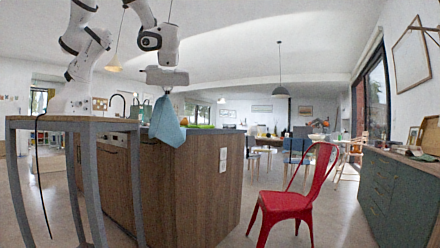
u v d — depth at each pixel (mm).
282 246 1174
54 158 2441
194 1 1993
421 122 930
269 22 2413
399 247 578
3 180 1515
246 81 5743
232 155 1357
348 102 6119
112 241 1095
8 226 786
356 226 1287
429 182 471
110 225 1308
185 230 899
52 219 1139
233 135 1356
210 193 1109
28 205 1205
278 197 1188
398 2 1032
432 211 402
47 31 2097
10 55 2473
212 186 1127
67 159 754
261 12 2174
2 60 2395
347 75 4118
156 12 2201
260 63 4302
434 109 799
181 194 871
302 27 2410
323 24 2203
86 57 560
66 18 1913
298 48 3195
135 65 4549
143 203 978
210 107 11009
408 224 567
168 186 856
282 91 2906
